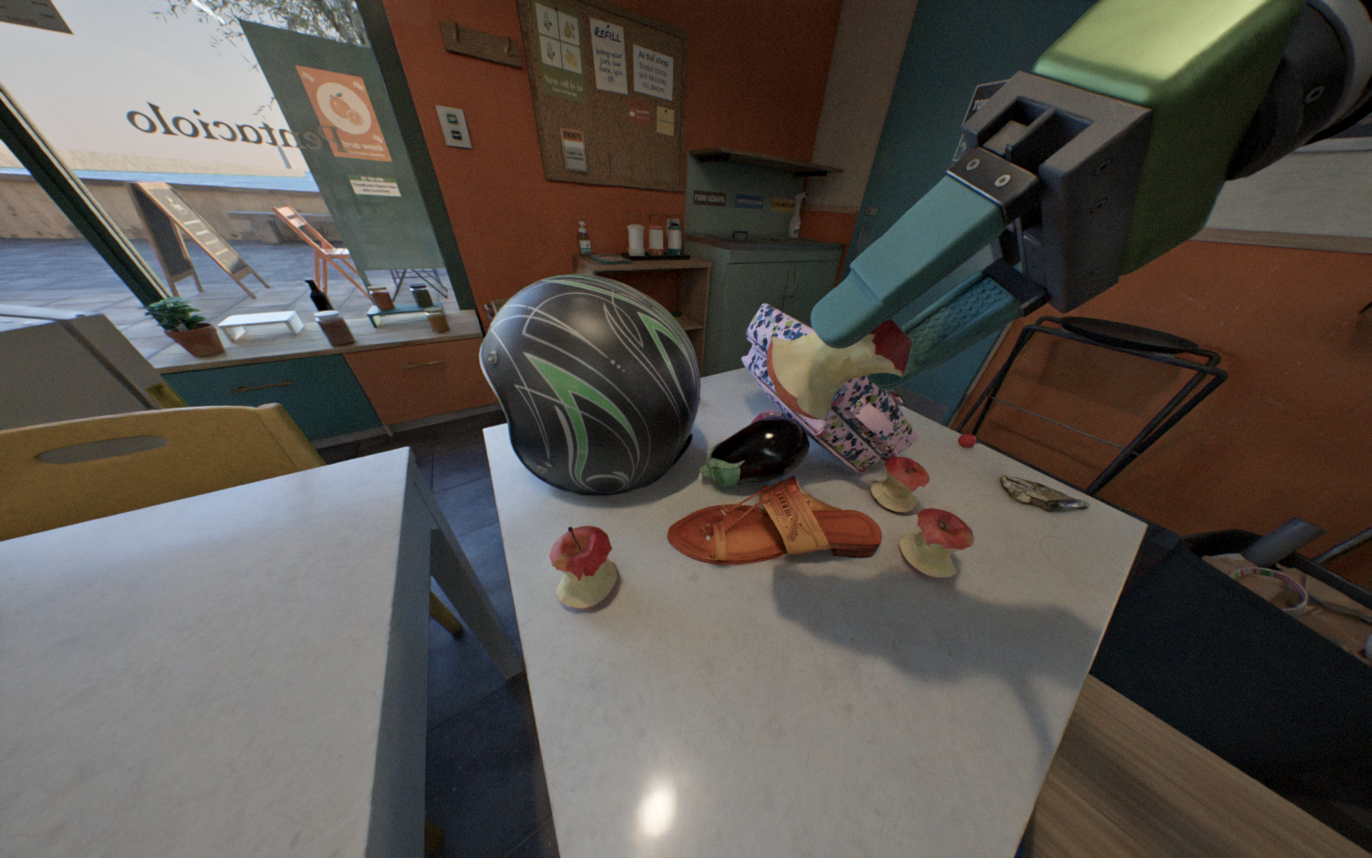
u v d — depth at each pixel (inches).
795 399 7.26
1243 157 4.19
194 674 10.59
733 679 11.43
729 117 73.44
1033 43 52.49
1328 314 40.41
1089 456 60.58
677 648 12.11
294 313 60.24
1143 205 4.55
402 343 59.69
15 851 7.71
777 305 83.89
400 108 57.53
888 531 17.27
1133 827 13.72
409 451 20.04
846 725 10.61
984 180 4.64
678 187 74.09
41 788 8.49
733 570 14.85
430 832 24.89
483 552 46.76
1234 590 27.95
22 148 42.52
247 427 21.15
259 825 8.24
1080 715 16.79
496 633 30.17
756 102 75.00
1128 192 4.31
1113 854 13.09
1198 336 48.17
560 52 53.98
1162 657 32.40
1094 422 58.97
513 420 14.75
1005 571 15.73
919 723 10.77
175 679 10.45
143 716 9.71
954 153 63.79
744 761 9.76
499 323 14.18
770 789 9.33
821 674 11.73
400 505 16.60
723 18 64.02
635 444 14.96
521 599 13.19
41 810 8.21
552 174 60.88
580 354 13.03
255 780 8.84
